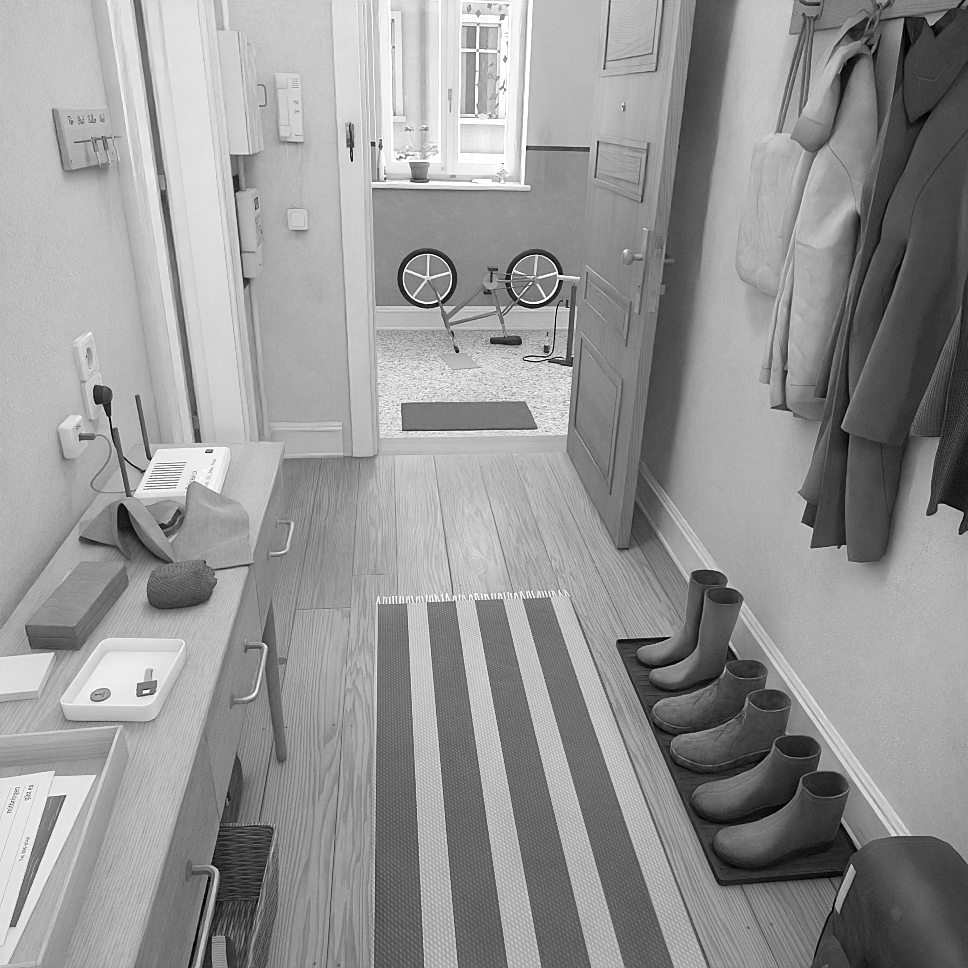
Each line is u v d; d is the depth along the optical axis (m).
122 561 1.247
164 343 1.937
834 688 1.922
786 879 1.732
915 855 1.345
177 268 2.789
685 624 2.363
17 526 1.196
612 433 3.020
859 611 1.811
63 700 0.925
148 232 1.826
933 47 1.354
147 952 0.736
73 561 1.243
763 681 2.096
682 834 1.839
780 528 2.172
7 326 1.180
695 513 2.780
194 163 2.628
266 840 1.597
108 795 0.805
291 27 2.969
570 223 5.631
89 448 1.488
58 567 1.226
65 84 1.417
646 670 2.364
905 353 1.520
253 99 2.855
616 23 2.833
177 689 0.983
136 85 2.487
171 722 0.931
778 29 2.116
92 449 1.503
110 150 1.600
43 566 1.281
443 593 2.713
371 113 5.186
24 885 0.726
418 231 5.539
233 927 1.596
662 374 3.083
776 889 1.716
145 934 0.703
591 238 3.271
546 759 2.030
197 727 0.925
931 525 1.561
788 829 1.750
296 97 3.051
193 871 0.878
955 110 1.366
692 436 2.791
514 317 5.864
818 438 1.777
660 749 2.073
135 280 1.783
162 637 1.076
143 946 0.697
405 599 2.674
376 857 1.753
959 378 1.337
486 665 2.363
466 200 5.486
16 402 1.202
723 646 2.253
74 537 1.310
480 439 3.951
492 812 1.874
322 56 3.021
